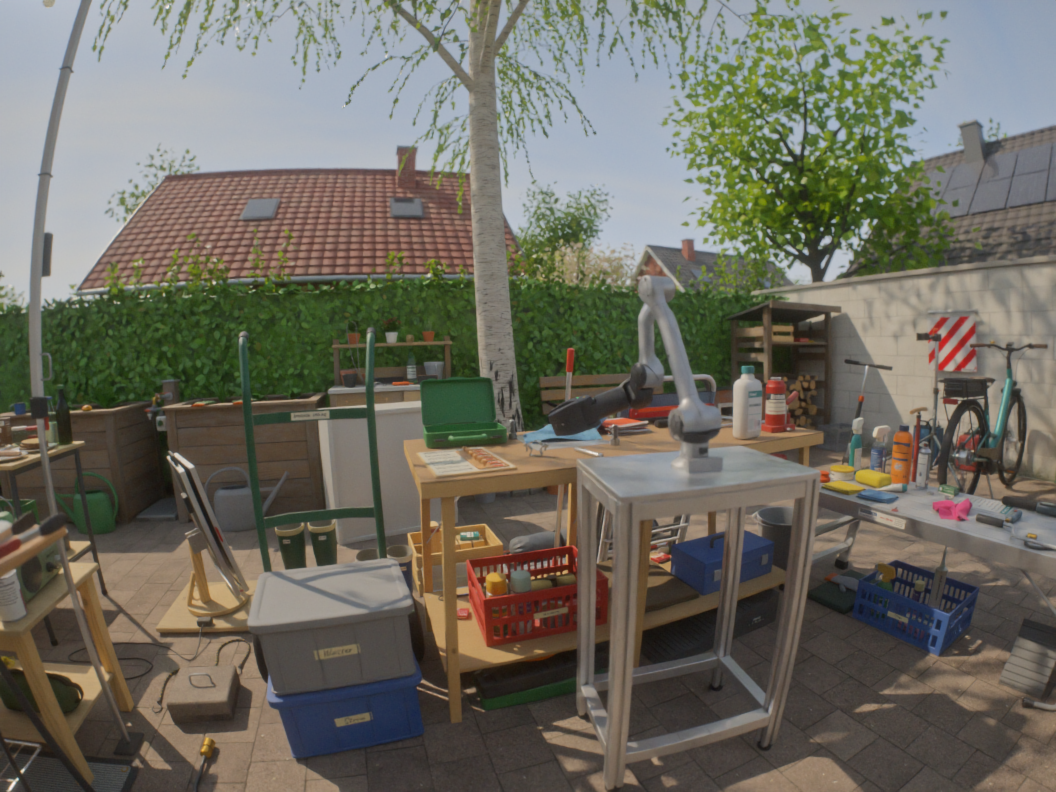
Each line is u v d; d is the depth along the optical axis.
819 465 3.926
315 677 0.999
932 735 0.864
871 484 1.644
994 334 3.063
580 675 1.186
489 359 3.578
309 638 0.993
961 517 1.189
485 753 1.074
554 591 1.380
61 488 2.372
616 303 4.573
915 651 1.246
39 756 0.690
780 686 0.967
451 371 4.121
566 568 1.708
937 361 3.212
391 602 1.091
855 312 4.519
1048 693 0.815
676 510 0.879
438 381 1.747
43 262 0.781
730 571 1.235
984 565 1.686
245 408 1.169
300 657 0.984
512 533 2.758
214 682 1.145
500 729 1.170
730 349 5.106
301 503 2.978
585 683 1.198
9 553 0.438
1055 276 2.470
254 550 2.377
